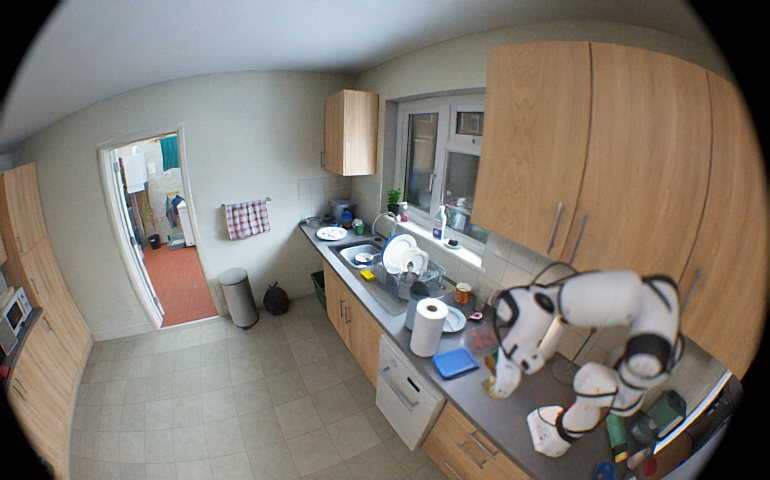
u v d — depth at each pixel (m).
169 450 0.832
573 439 0.400
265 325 2.229
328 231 2.157
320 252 1.845
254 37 0.956
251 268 2.285
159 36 0.553
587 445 0.426
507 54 0.576
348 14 0.833
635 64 0.235
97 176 1.082
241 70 1.503
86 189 1.034
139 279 1.675
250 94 1.649
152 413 1.032
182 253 3.499
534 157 0.630
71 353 0.823
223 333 2.036
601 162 0.443
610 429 0.416
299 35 1.040
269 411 1.388
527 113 0.603
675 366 0.151
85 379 0.886
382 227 2.150
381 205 2.114
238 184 1.920
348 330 1.766
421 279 1.489
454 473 0.787
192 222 1.785
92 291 1.279
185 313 2.189
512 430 0.589
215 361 1.707
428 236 1.679
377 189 2.097
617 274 0.282
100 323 1.385
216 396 1.394
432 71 1.243
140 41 0.496
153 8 0.326
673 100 0.177
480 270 1.285
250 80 1.591
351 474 1.029
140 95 1.087
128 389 1.104
